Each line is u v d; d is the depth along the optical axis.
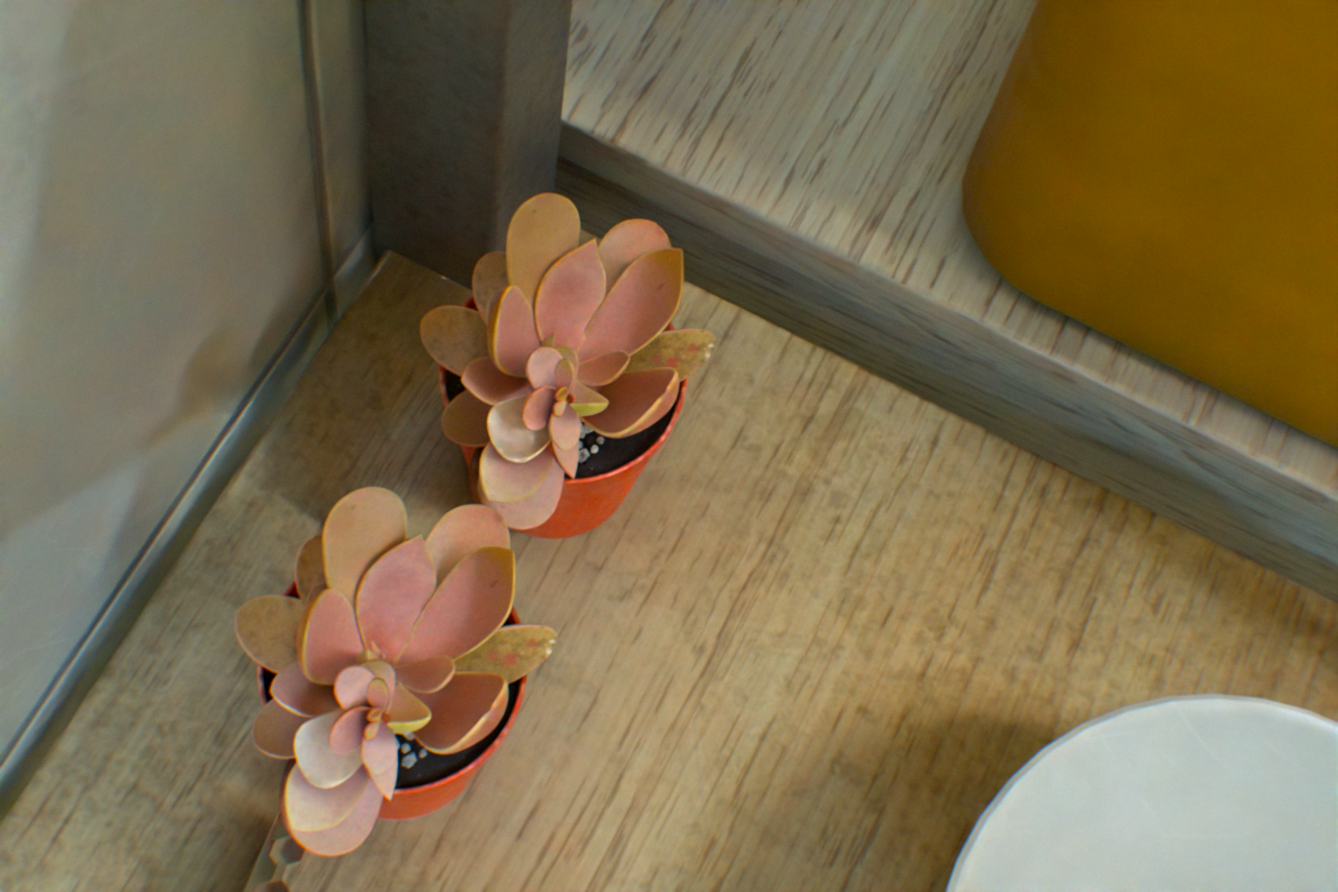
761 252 0.504
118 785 0.432
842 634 0.466
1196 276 0.446
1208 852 0.427
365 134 0.465
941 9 0.526
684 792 0.445
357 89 0.445
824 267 0.496
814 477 0.483
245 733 0.440
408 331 0.489
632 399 0.422
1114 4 0.393
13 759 0.437
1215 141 0.407
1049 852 0.413
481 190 0.452
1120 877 0.429
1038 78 0.431
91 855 0.424
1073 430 0.514
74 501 0.401
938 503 0.484
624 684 0.454
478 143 0.436
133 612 0.468
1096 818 0.416
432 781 0.392
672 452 0.482
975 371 0.513
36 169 0.319
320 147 0.440
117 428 0.405
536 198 0.408
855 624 0.467
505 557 0.382
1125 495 0.528
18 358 0.345
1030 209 0.458
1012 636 0.470
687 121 0.501
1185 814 0.422
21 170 0.314
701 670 0.458
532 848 0.436
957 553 0.478
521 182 0.467
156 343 0.403
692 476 0.480
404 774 0.392
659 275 0.420
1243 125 0.399
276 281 0.455
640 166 0.498
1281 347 0.453
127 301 0.379
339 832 0.375
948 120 0.510
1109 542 0.484
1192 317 0.459
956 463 0.489
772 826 0.444
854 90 0.511
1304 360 0.452
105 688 0.441
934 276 0.489
